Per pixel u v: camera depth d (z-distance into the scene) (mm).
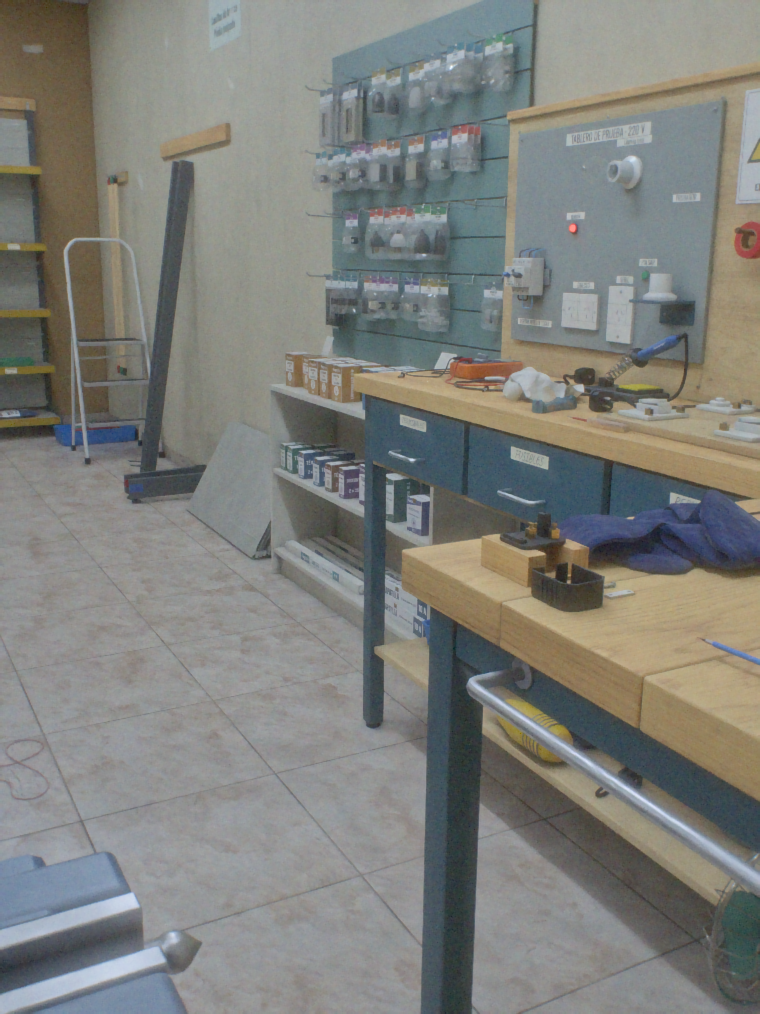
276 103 3904
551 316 2278
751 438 1417
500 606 802
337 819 2094
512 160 2364
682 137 1879
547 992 1607
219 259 4659
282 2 3760
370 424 2319
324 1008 1568
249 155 4204
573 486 1659
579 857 1970
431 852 988
